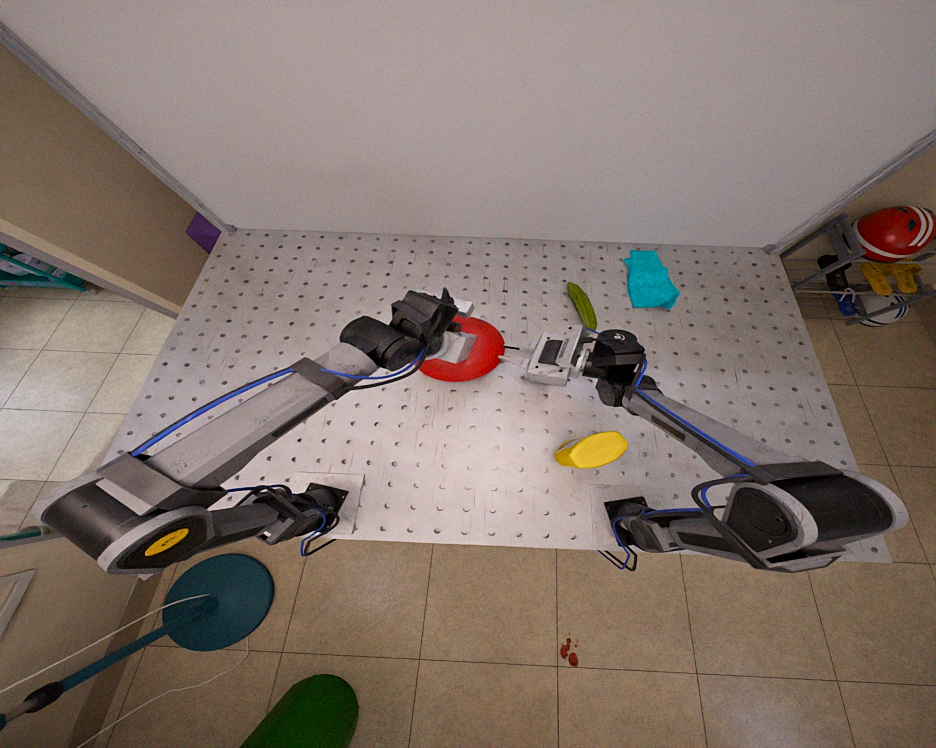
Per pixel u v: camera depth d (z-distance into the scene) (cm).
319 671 112.8
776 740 106.8
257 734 88.4
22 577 84.7
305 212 80.8
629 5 41.7
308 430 66.5
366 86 52.2
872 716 109.4
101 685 105.6
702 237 83.8
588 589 122.9
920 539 130.6
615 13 42.5
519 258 84.7
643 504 60.3
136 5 43.7
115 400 150.4
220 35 46.5
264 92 53.7
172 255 118.7
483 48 46.7
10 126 77.6
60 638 94.7
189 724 107.1
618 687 111.8
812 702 110.7
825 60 46.4
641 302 79.3
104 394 151.5
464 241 86.8
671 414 35.1
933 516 134.0
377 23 44.5
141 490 22.2
